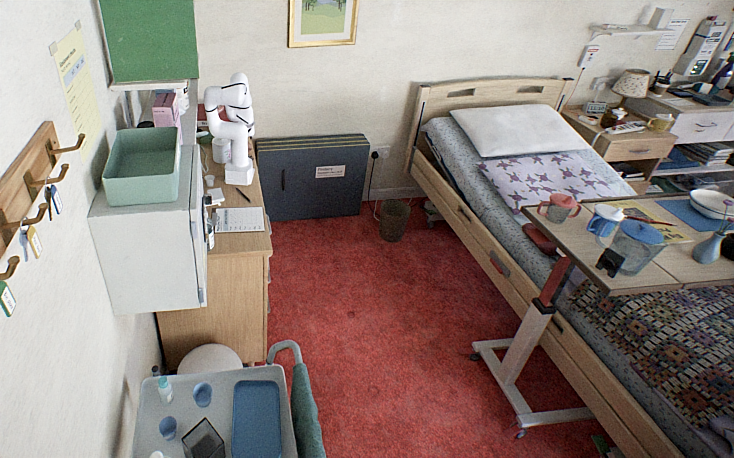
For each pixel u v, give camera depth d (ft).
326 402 6.212
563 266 4.893
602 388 4.840
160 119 4.224
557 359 5.487
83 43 3.341
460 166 7.800
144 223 3.260
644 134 8.451
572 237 4.825
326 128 9.280
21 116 2.223
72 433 2.660
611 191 6.969
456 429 5.875
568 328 5.293
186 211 3.240
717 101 8.773
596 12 8.495
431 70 8.801
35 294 2.265
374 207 10.190
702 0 8.589
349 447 5.695
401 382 6.460
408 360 6.770
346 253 8.858
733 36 8.904
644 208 5.225
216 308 5.611
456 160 7.913
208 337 5.913
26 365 2.121
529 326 5.473
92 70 3.541
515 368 5.850
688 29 8.900
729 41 8.953
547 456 5.578
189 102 5.954
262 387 3.926
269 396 3.854
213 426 3.649
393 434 5.828
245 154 6.218
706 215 5.088
